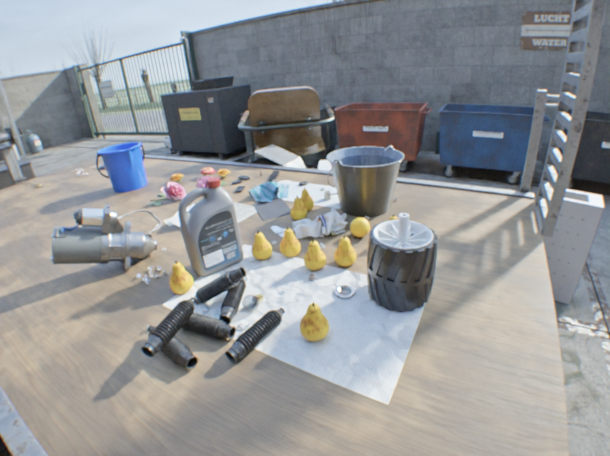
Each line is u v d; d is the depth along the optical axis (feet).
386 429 1.795
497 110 10.228
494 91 11.396
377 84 13.580
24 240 4.623
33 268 3.812
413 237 2.688
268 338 2.553
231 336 2.556
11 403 1.990
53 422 1.901
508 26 10.245
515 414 1.754
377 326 2.573
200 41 17.322
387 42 12.629
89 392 2.134
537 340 2.235
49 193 6.849
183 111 15.027
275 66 15.681
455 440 1.677
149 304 3.043
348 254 3.295
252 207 5.043
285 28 14.561
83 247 3.286
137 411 1.997
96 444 1.775
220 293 2.933
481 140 9.231
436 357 2.232
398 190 5.216
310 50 14.430
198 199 5.577
